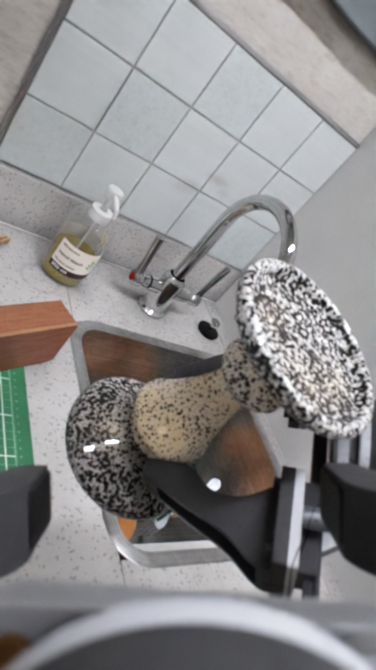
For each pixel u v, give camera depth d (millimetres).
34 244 773
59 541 479
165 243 882
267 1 642
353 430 187
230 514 213
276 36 680
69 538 488
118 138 716
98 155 727
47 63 615
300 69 726
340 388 209
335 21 688
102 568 489
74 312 725
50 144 693
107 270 859
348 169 863
